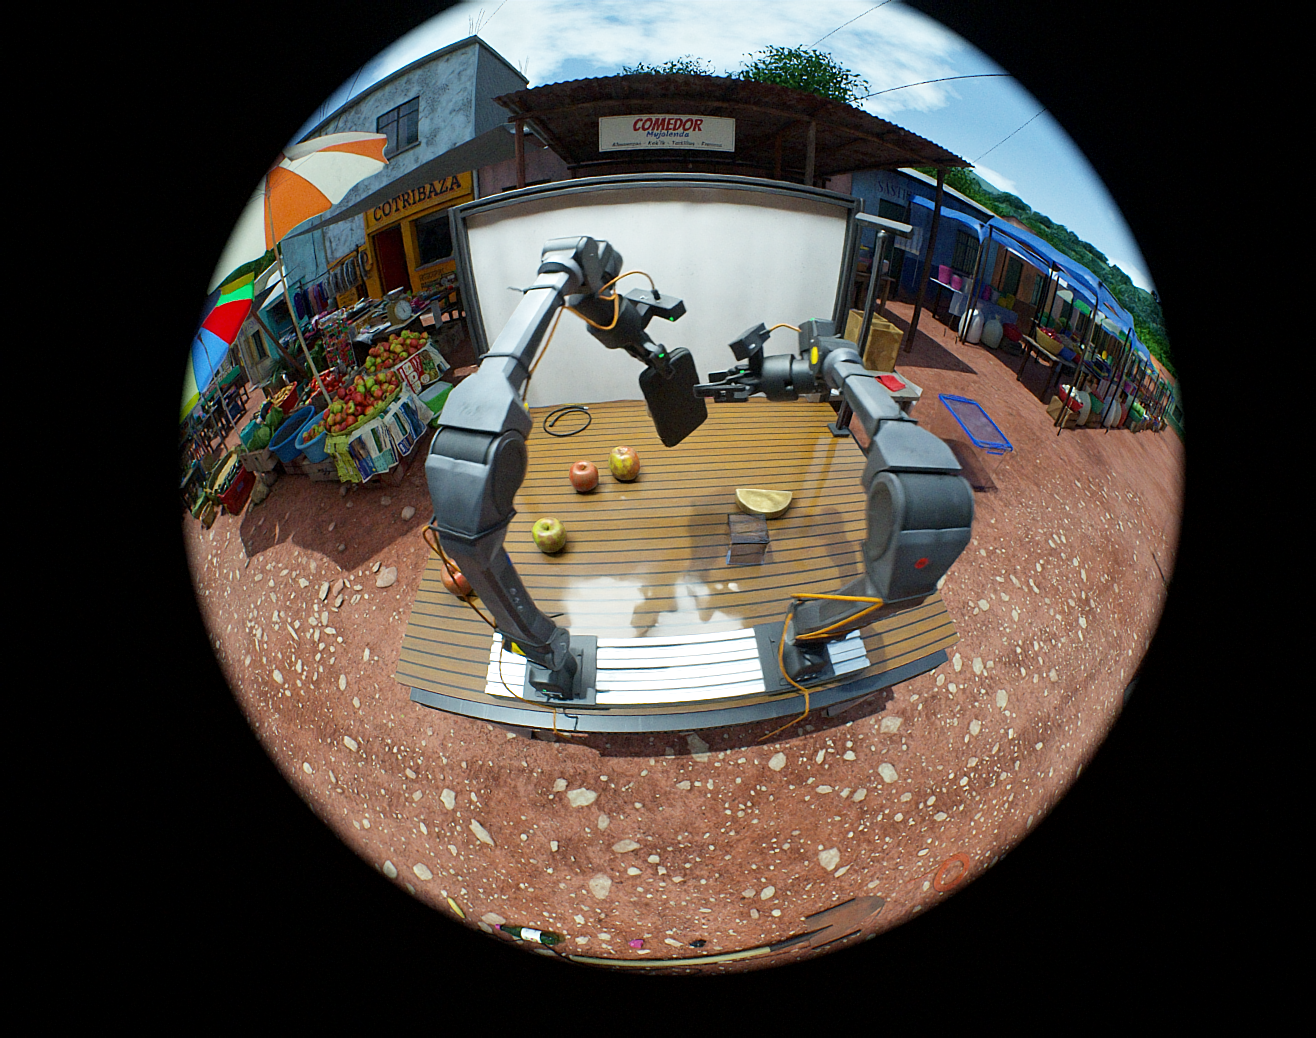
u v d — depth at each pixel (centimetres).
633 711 50.5
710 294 99.9
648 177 72.1
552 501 86.4
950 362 369.0
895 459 24.7
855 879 48.7
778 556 75.1
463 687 49.5
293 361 223.3
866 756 90.7
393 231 469.6
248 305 122.2
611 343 50.5
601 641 56.5
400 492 188.5
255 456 154.3
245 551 120.3
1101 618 95.1
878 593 24.9
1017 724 77.1
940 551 22.5
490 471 26.4
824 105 174.8
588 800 82.0
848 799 78.1
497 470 27.1
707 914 45.6
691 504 86.5
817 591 68.2
